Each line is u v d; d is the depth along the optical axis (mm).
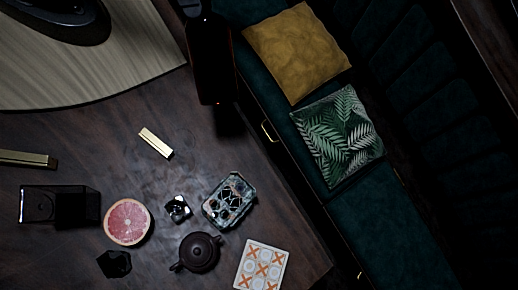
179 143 786
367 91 1481
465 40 862
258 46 1158
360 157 1199
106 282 677
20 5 683
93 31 723
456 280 1377
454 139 1150
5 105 679
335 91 1318
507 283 1444
